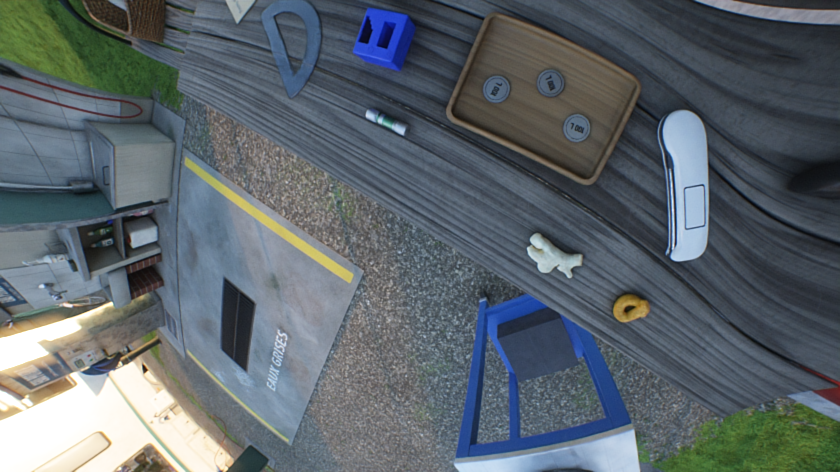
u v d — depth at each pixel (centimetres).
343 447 214.4
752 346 22.1
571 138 23.2
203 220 177.9
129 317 210.4
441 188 29.5
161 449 308.4
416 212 31.2
